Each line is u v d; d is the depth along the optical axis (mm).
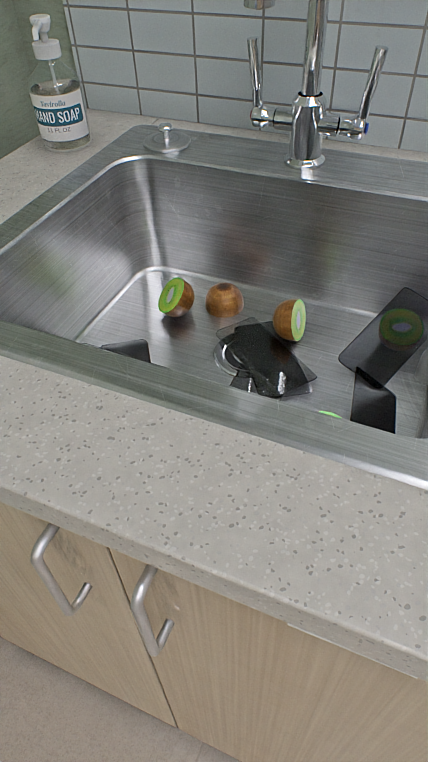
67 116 702
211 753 997
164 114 810
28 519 463
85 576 513
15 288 590
